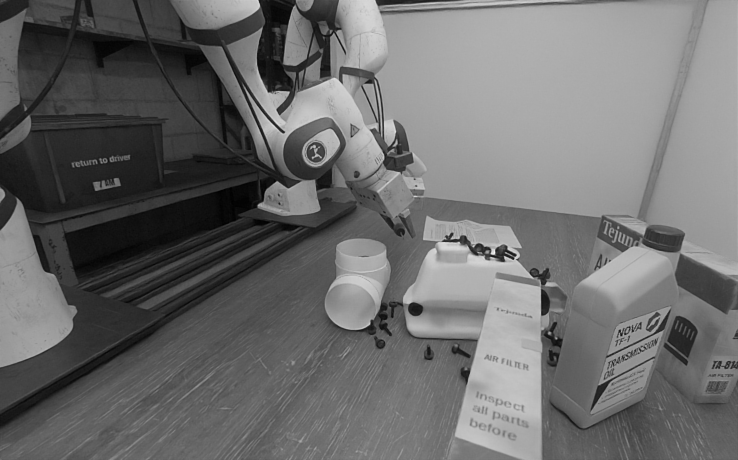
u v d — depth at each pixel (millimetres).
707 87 1052
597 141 1372
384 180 686
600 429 499
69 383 551
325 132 595
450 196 1636
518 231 1262
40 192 1270
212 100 2610
